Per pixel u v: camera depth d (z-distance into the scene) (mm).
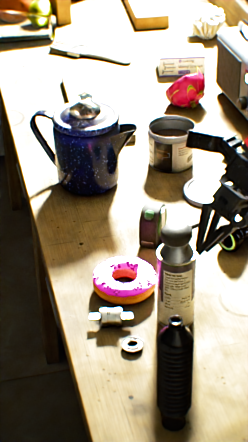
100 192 1678
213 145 1249
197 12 2253
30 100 2019
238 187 1236
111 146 1636
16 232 3145
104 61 2187
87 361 1317
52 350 2564
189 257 1307
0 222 3197
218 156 1803
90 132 1594
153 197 1681
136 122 1926
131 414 1230
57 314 1434
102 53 2194
